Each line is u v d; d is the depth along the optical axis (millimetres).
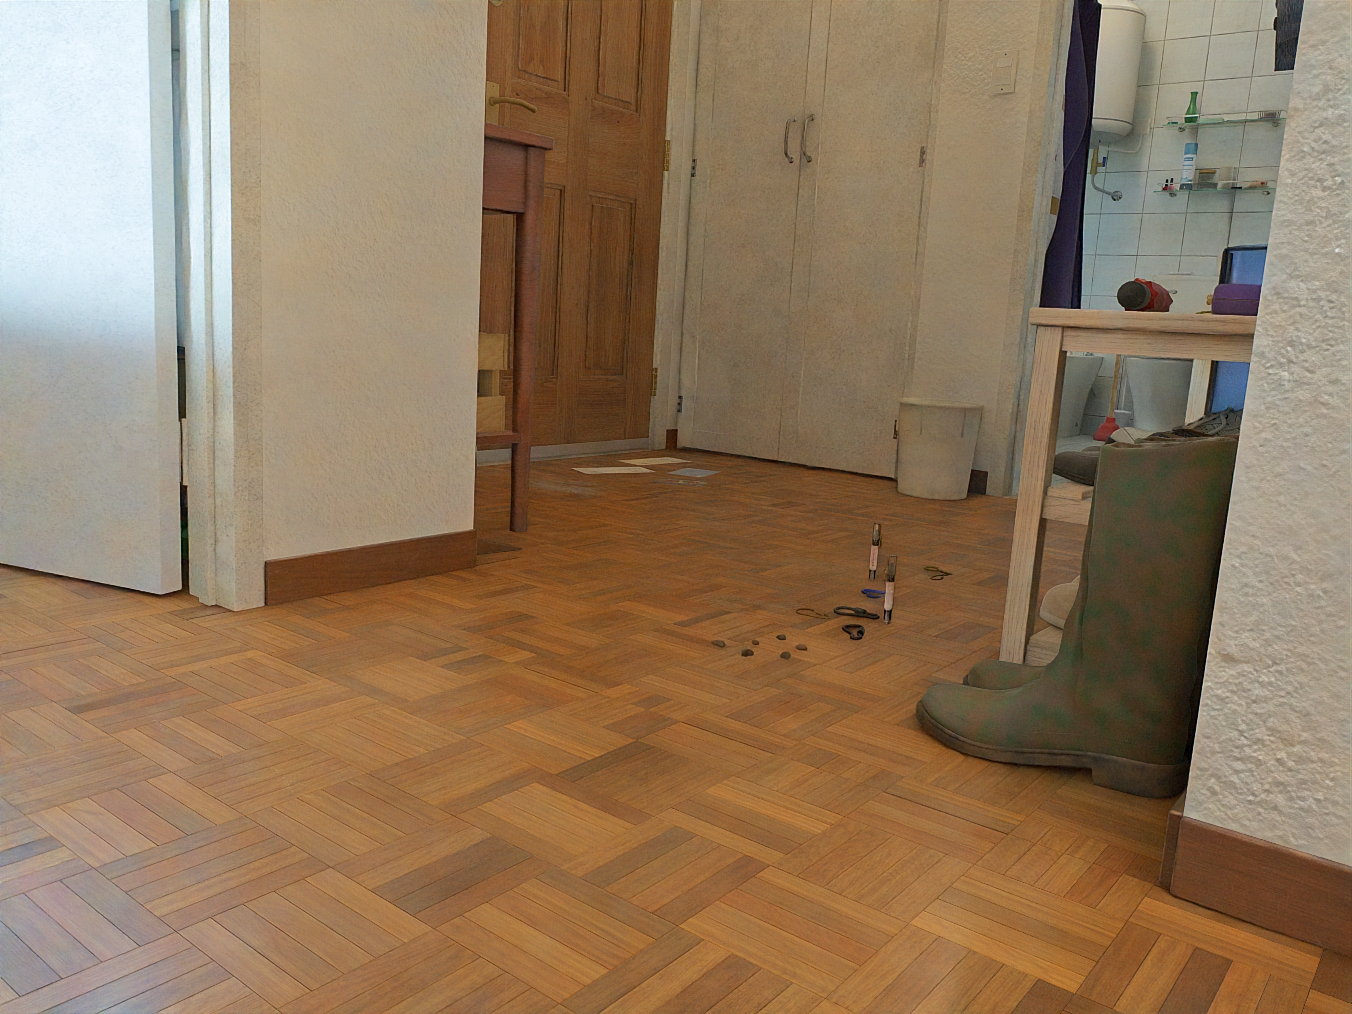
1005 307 3108
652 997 738
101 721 1151
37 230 1606
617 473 3186
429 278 1766
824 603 1822
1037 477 1386
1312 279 818
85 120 1540
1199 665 1189
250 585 1589
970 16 3089
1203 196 5079
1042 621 1789
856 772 1134
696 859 932
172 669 1321
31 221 1608
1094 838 1015
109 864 867
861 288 3375
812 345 3504
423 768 1081
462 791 1035
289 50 1516
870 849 967
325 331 1629
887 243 3306
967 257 3164
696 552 2164
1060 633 1440
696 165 3707
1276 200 828
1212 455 1045
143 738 1113
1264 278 838
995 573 2133
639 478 3113
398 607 1648
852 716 1297
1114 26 4872
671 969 771
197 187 1502
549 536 2235
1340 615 828
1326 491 826
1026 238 3047
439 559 1858
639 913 841
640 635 1577
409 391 1769
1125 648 1107
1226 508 1151
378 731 1168
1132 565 1091
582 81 3277
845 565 2125
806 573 2037
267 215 1527
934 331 3250
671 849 946
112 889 831
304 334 1602
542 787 1054
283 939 780
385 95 1649
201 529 1587
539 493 2755
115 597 1612
